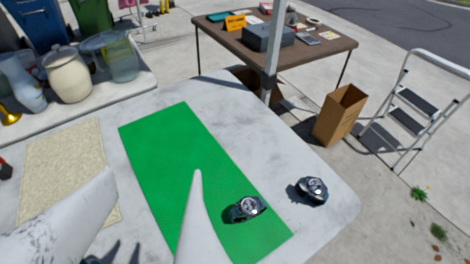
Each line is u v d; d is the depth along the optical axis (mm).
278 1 575
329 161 1507
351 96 1553
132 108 762
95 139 652
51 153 604
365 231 1141
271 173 589
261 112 757
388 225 1155
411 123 1469
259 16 1526
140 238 456
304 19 1538
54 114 737
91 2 2563
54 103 784
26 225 62
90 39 1140
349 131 1670
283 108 1893
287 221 494
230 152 636
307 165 607
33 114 737
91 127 688
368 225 1165
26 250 55
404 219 1174
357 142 1633
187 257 58
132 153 619
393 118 1517
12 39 2403
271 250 444
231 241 458
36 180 534
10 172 541
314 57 1141
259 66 1022
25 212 467
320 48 1189
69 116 733
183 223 73
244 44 1177
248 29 1119
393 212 1212
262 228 479
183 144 648
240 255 437
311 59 1139
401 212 1208
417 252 1033
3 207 475
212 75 910
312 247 448
